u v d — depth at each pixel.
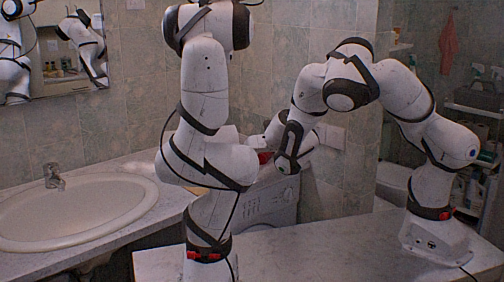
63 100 1.680
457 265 1.199
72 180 1.657
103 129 1.816
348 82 1.081
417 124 1.145
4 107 1.546
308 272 1.202
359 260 1.251
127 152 1.916
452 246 1.209
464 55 3.031
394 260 1.247
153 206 1.476
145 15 1.821
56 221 1.570
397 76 1.078
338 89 1.082
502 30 2.791
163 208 1.467
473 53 2.980
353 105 1.101
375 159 1.694
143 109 1.917
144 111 1.923
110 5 1.715
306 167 1.838
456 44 3.004
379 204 2.402
